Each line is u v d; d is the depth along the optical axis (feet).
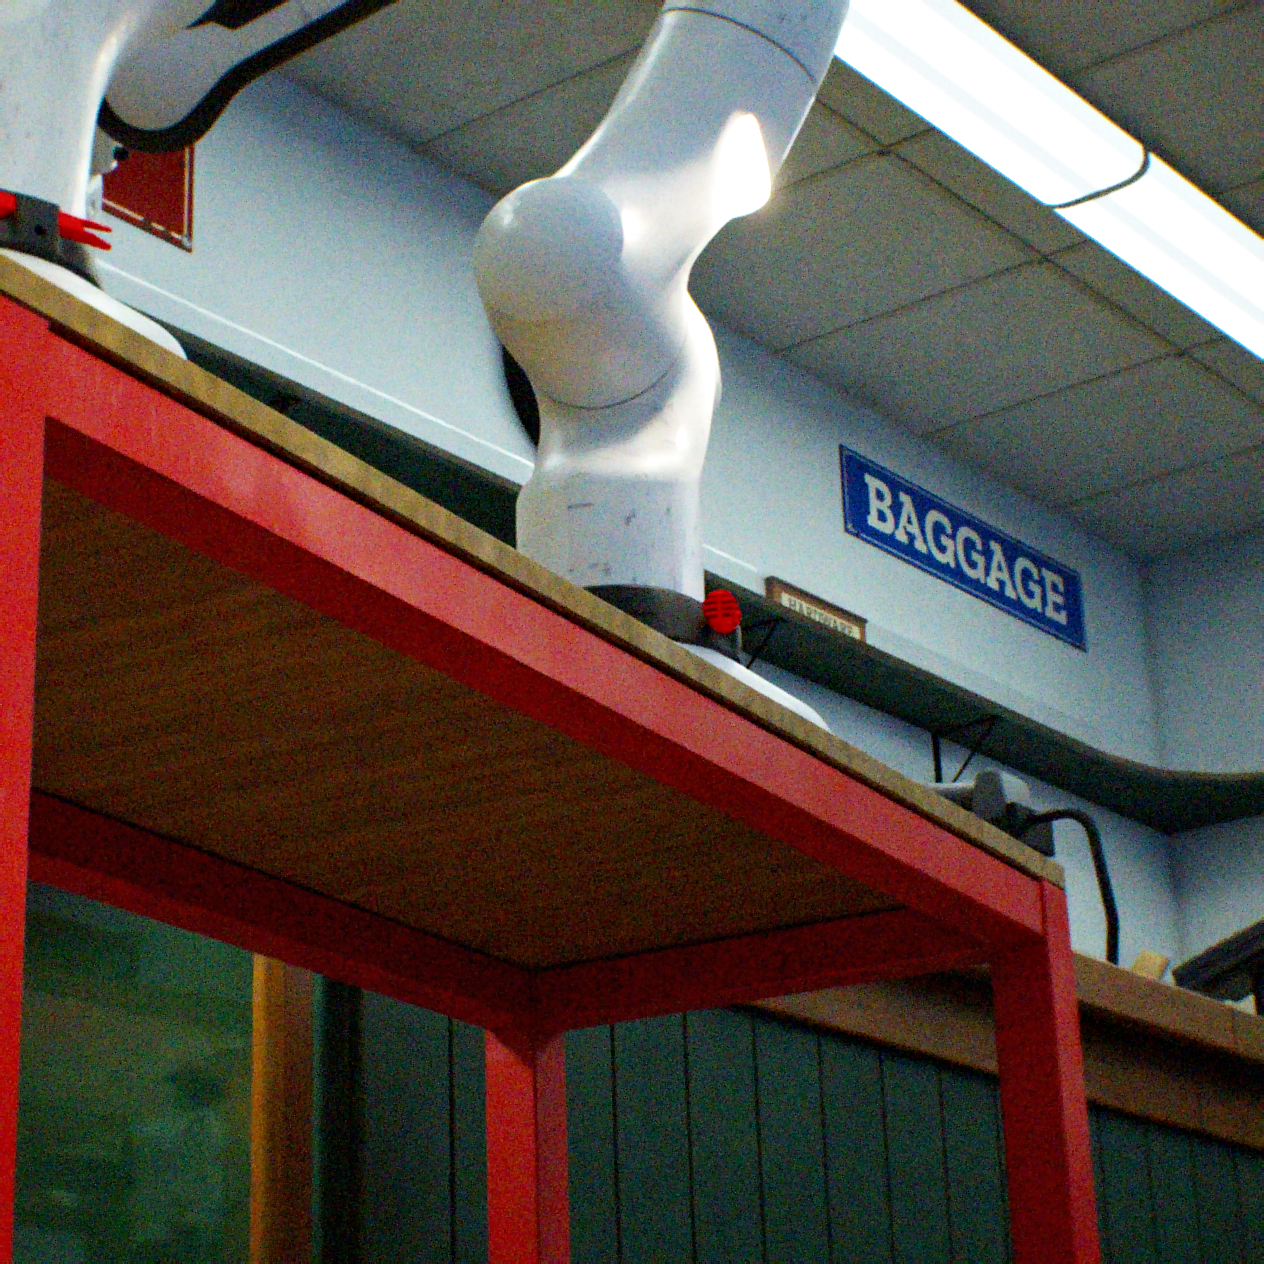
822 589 21.584
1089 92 18.474
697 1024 7.277
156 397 3.497
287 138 17.934
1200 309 20.841
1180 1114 9.089
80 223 4.089
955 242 20.293
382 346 18.171
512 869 5.501
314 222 17.941
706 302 21.043
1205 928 24.609
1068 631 24.498
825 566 21.698
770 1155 7.386
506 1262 6.025
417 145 18.858
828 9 5.973
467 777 4.968
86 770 4.878
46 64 4.209
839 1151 7.633
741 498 21.013
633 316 5.661
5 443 3.226
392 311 18.337
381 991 5.873
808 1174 7.497
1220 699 25.085
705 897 5.721
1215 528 25.293
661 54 5.920
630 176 5.732
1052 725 23.897
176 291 16.794
